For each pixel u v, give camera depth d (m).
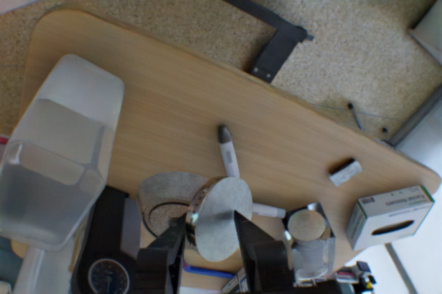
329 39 1.193
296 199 0.514
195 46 1.159
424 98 1.455
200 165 0.433
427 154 1.399
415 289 1.254
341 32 1.175
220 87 0.353
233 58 1.212
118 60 0.315
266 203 0.510
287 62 1.248
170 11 1.056
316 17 1.125
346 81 1.341
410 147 1.501
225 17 1.094
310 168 0.465
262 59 1.146
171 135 0.392
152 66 0.325
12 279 0.801
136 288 0.166
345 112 1.463
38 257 0.395
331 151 0.446
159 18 1.068
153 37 0.307
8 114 1.242
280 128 0.405
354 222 0.562
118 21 0.295
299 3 1.082
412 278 1.287
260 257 0.177
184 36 1.127
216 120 0.384
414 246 1.331
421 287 1.233
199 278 0.671
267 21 1.045
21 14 0.976
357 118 1.368
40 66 0.305
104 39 0.297
